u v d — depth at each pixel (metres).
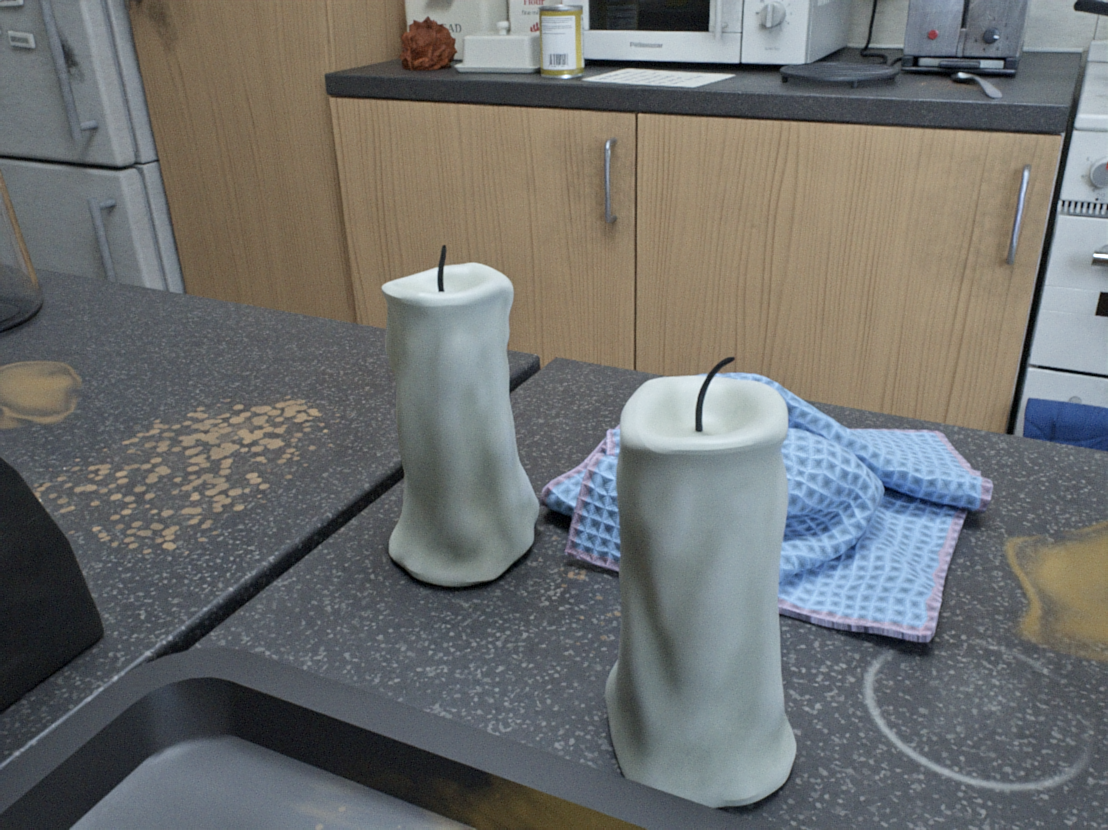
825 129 1.440
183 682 0.300
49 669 0.332
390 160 1.814
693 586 0.250
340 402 0.524
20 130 2.187
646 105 1.545
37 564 0.320
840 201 1.473
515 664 0.332
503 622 0.353
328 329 0.622
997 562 0.377
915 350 1.513
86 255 2.260
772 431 0.235
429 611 0.360
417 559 0.373
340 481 0.448
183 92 2.024
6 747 0.305
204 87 1.993
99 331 0.631
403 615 0.358
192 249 2.202
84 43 1.990
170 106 2.056
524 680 0.325
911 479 0.398
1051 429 1.399
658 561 0.250
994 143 1.346
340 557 0.393
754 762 0.274
